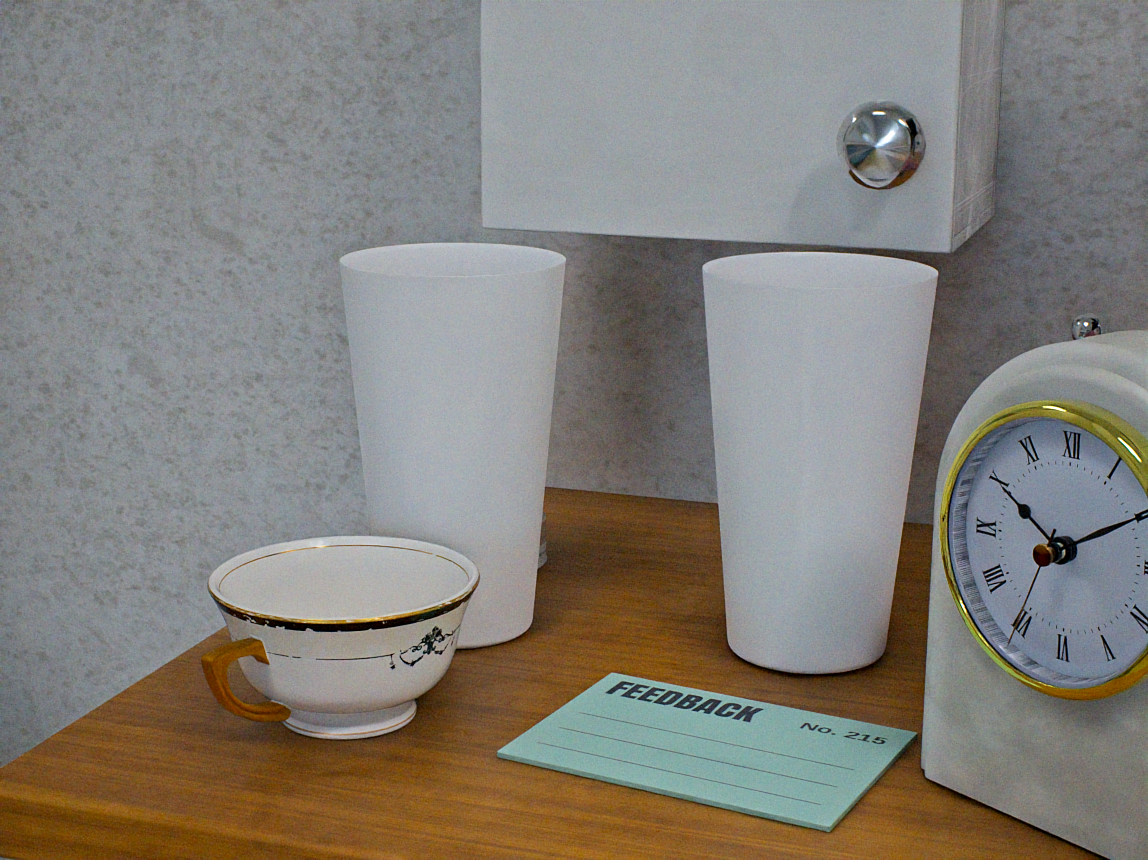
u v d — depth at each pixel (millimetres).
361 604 707
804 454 686
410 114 959
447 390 706
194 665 724
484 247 774
